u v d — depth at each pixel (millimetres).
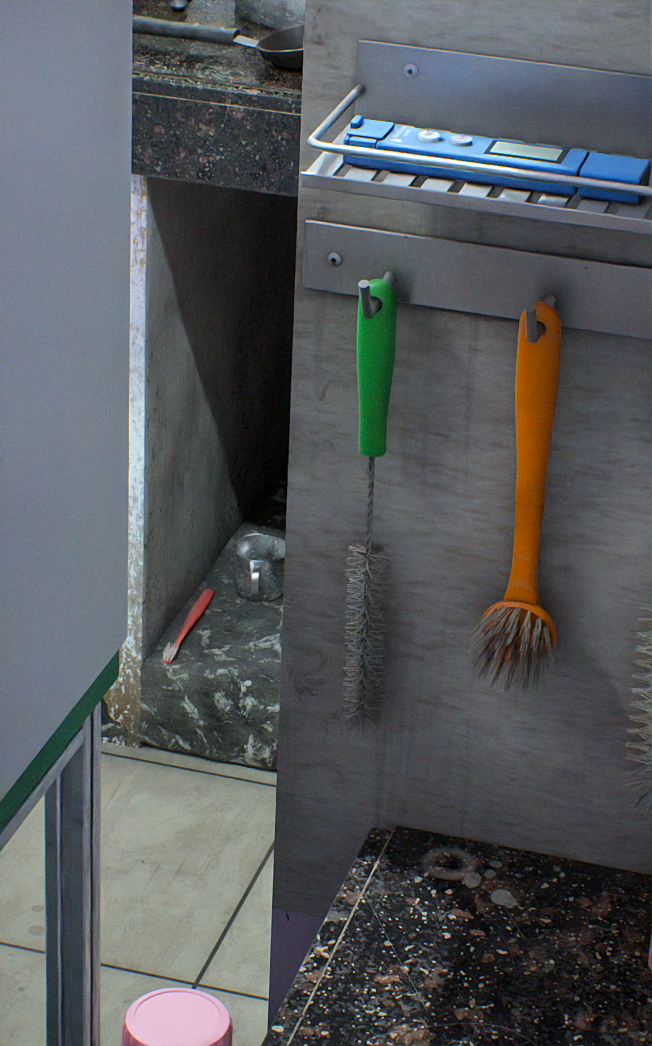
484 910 1583
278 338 3641
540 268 1475
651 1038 1484
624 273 1462
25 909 3029
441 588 1581
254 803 3238
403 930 1563
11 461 1672
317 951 1548
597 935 1566
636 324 1473
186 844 3155
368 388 1501
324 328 1530
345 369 1537
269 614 3401
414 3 1434
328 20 1451
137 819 3197
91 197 1727
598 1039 1481
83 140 1697
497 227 1476
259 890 3080
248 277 3452
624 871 1625
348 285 1511
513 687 1597
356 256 1502
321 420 1555
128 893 3064
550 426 1490
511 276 1481
